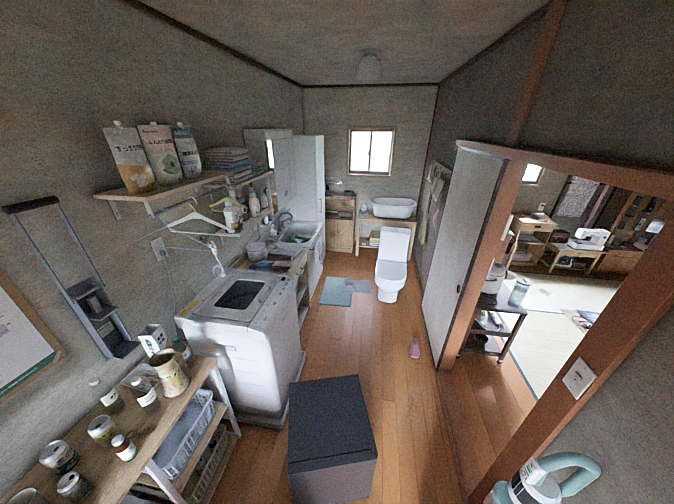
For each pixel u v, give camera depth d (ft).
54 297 2.952
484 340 7.405
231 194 5.897
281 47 5.696
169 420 3.343
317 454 3.844
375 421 5.770
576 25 3.050
